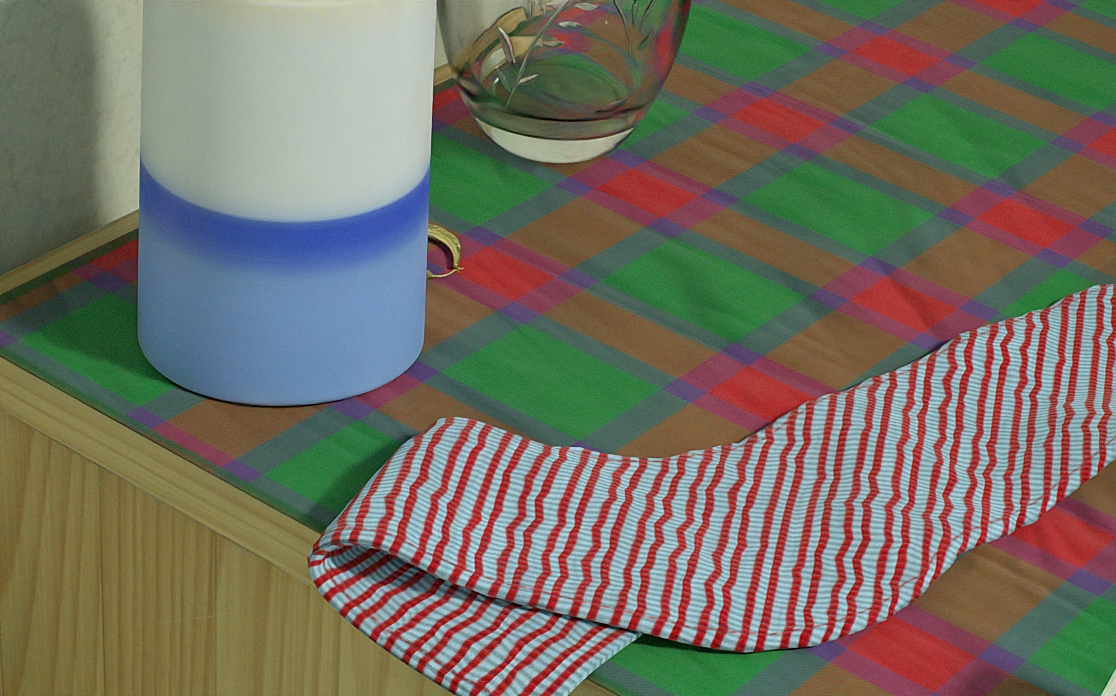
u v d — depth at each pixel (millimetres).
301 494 728
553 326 804
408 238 756
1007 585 715
